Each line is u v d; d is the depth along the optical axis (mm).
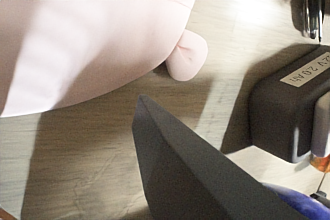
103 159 240
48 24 164
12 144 196
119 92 228
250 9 273
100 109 224
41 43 166
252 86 310
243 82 300
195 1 238
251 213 51
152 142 70
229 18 263
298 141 298
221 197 53
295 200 295
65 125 213
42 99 184
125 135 244
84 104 216
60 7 164
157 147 68
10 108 176
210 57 266
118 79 207
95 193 246
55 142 213
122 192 262
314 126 298
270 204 53
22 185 209
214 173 58
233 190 55
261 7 280
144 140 75
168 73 247
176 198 64
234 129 317
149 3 193
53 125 208
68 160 223
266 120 304
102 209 256
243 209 52
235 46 278
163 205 69
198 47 247
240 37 278
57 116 207
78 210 243
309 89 288
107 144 237
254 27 284
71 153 223
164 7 201
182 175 61
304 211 283
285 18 304
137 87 235
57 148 215
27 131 199
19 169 204
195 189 58
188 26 242
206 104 282
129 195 267
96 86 198
